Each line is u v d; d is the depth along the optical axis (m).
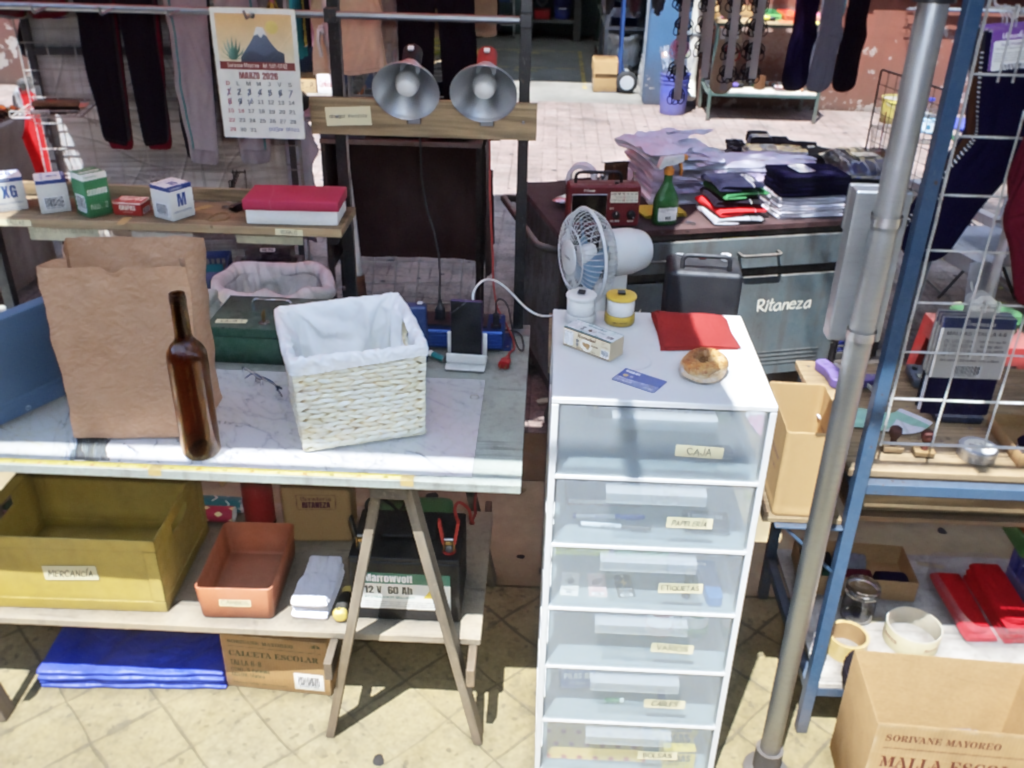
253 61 1.991
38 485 2.307
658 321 1.864
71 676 2.235
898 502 1.937
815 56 3.822
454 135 2.066
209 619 2.087
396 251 3.998
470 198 3.869
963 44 1.454
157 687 2.251
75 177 2.035
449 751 2.112
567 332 1.785
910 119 1.386
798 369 2.251
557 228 2.977
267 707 2.212
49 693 2.234
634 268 2.062
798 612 1.843
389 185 3.855
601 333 1.759
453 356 2.115
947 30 7.850
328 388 1.734
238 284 3.213
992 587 2.324
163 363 1.749
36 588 2.082
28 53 3.544
